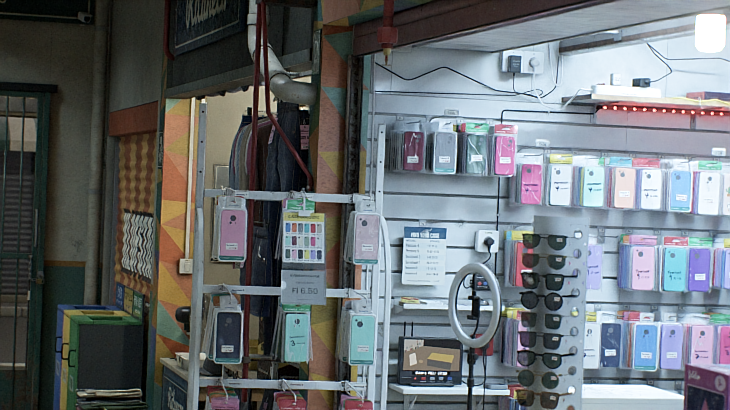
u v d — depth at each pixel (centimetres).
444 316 672.4
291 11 710.4
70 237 1297.5
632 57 692.5
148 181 1140.2
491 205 676.6
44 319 1293.5
